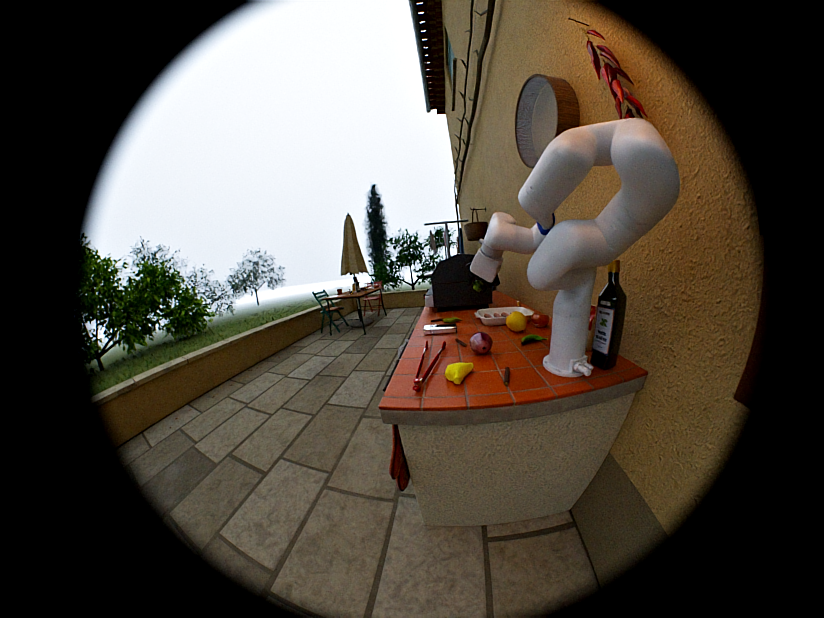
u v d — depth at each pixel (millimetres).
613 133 179
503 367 492
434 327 814
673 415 202
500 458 402
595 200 460
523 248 462
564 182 243
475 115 1560
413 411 379
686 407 174
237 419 1095
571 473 398
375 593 222
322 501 614
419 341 753
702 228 152
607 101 260
